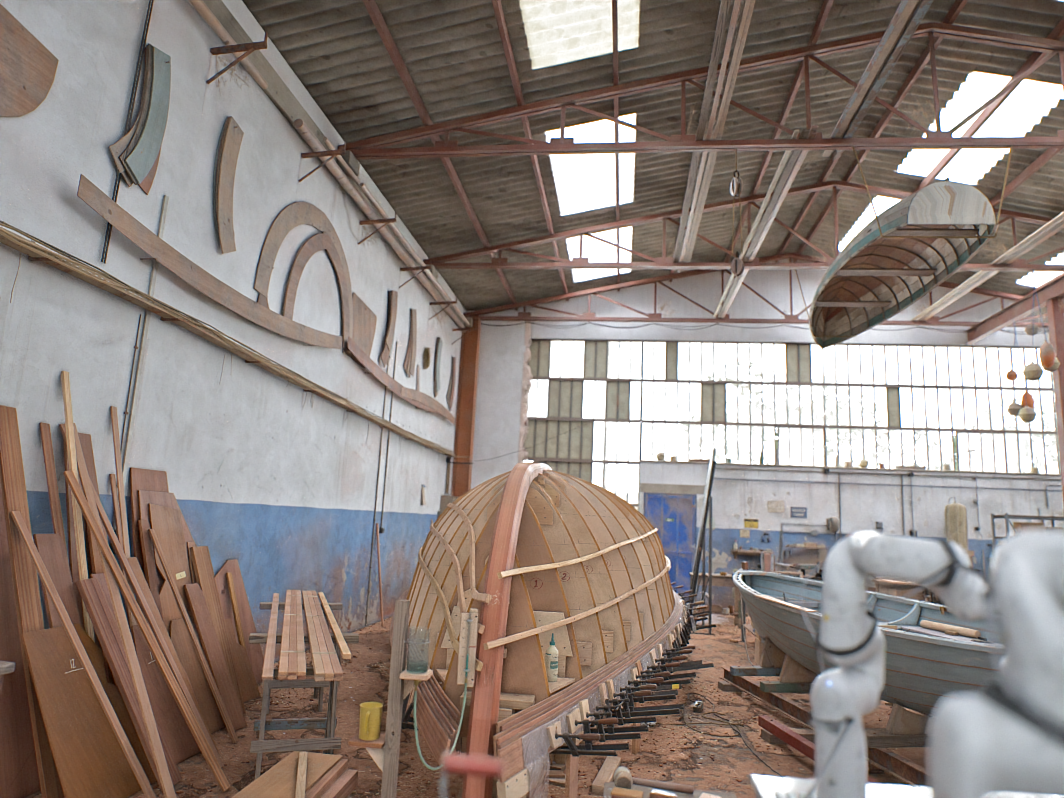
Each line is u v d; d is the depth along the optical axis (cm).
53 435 394.0
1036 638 69.6
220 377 560.6
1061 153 875.1
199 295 529.6
